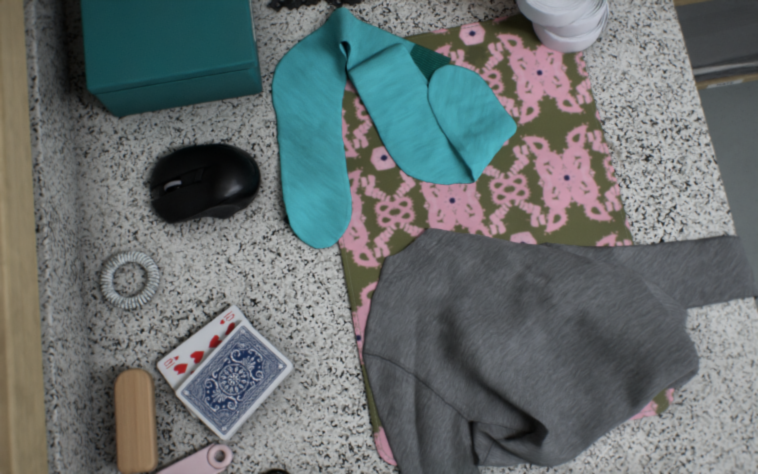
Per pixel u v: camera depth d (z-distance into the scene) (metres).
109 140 0.850
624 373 0.748
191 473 0.758
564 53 0.850
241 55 0.790
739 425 0.757
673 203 0.810
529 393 0.741
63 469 0.701
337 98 0.846
